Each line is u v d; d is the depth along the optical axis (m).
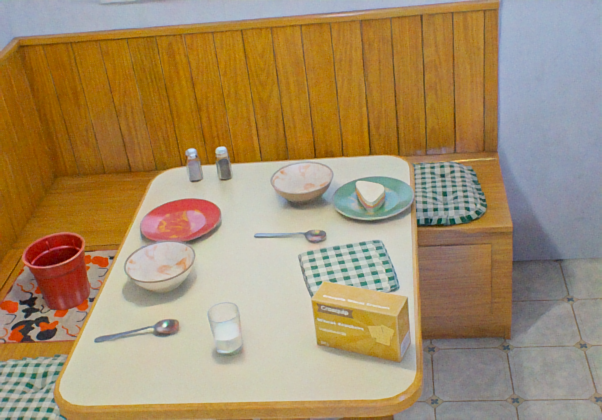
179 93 2.845
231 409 1.569
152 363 1.691
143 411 1.591
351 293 1.625
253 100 2.834
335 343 1.657
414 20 2.646
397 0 2.637
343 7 2.663
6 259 2.633
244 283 1.880
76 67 2.831
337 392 1.565
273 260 1.942
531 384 2.570
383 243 1.945
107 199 2.877
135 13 2.734
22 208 2.772
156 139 2.943
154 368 1.678
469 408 2.517
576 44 2.660
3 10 2.757
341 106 2.817
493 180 2.699
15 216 2.722
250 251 1.983
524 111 2.790
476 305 2.656
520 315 2.838
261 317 1.773
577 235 3.013
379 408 1.535
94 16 2.752
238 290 1.861
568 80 2.722
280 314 1.774
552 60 2.693
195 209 2.151
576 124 2.797
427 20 2.643
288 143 2.906
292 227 2.049
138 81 2.836
